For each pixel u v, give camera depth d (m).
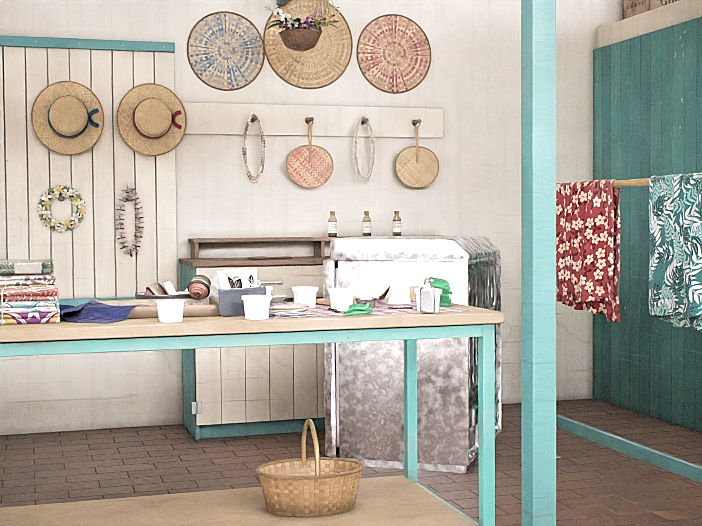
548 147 2.787
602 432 4.196
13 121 5.232
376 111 5.769
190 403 5.269
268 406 5.210
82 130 5.256
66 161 5.311
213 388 5.129
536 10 2.763
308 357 5.260
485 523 2.901
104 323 2.640
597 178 6.125
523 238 2.835
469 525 2.925
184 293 3.177
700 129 5.182
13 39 5.205
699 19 5.173
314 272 5.253
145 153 5.390
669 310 3.724
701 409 5.217
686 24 5.275
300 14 5.637
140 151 5.382
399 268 4.446
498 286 5.066
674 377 5.431
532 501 2.814
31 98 5.252
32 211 5.273
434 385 4.419
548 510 2.826
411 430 3.476
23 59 5.235
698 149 5.201
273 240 5.471
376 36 5.763
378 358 4.491
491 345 2.887
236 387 5.161
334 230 5.625
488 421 2.892
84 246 5.351
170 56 5.440
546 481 2.821
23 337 2.516
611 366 6.017
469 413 4.470
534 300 2.792
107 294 5.393
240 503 3.171
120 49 5.354
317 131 5.678
